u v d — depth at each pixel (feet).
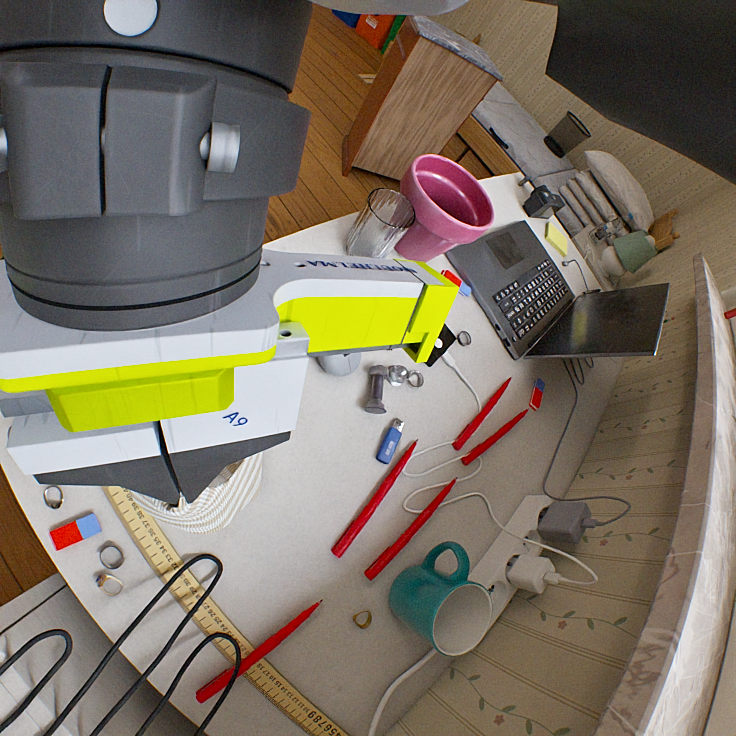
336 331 0.308
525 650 0.942
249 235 0.181
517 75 6.357
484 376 1.608
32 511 0.685
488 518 1.370
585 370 2.066
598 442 1.827
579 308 1.940
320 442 1.172
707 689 0.434
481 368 1.615
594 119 5.743
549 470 1.607
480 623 0.906
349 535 1.072
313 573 1.011
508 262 1.932
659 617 0.484
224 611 0.851
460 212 1.565
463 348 1.602
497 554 1.250
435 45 2.933
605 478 1.510
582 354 1.393
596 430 1.934
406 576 1.076
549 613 1.033
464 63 3.142
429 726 0.831
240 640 0.824
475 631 0.893
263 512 1.014
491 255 1.874
